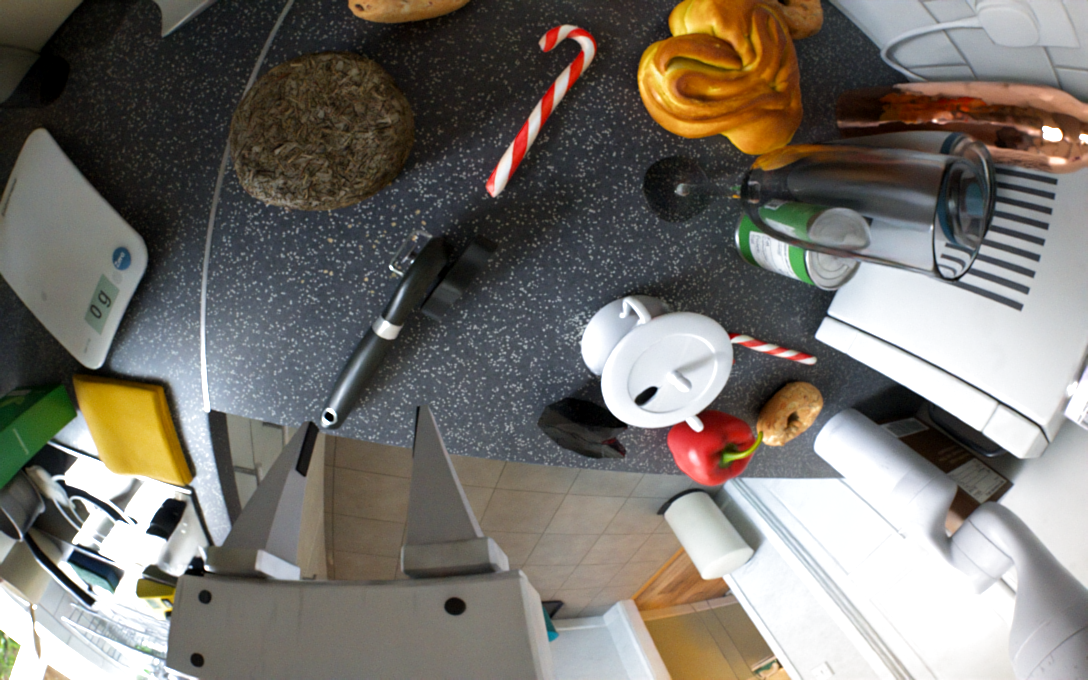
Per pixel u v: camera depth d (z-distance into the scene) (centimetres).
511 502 167.0
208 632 7.7
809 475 53.0
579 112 23.2
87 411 21.2
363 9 14.8
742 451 33.1
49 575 23.1
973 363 20.3
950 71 18.9
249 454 47.9
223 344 24.8
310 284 24.8
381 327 24.6
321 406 29.5
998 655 47.8
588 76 21.9
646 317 23.0
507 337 30.4
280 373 27.3
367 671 7.7
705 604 290.0
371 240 24.5
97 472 25.1
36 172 10.6
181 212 19.3
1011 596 27.1
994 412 18.0
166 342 23.2
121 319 20.9
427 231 25.2
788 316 36.0
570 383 33.8
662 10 19.6
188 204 19.2
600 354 28.2
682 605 284.5
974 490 33.2
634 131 24.6
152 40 11.1
